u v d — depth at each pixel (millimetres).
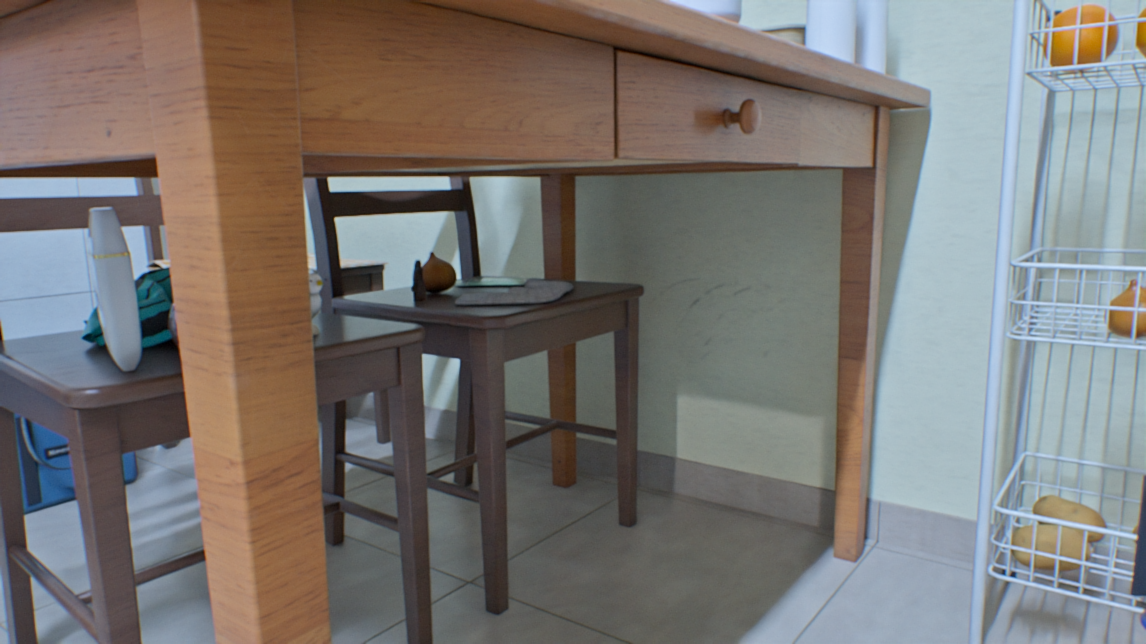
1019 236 1213
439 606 1215
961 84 1228
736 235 1487
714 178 1496
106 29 422
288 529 432
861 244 1236
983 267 1248
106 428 753
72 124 462
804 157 984
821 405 1439
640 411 1676
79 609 875
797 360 1453
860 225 1233
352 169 835
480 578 1299
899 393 1354
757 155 869
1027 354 1198
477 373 1127
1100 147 1136
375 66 454
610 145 648
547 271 1615
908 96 1133
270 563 425
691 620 1162
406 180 1991
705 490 1600
